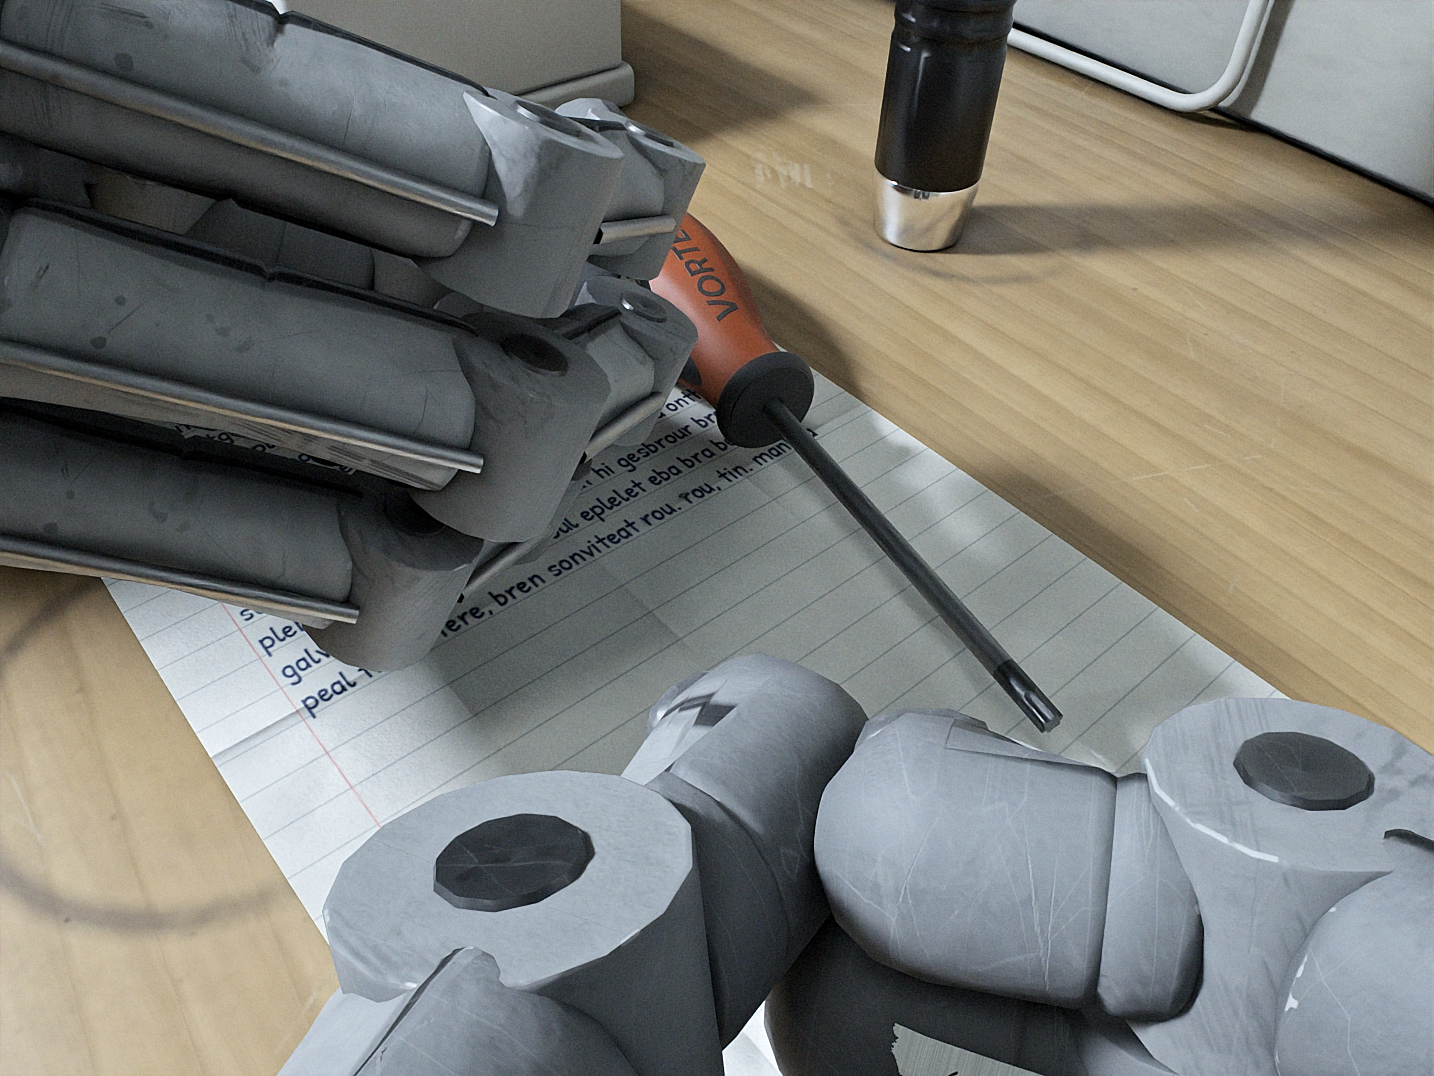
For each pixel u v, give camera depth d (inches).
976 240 10.09
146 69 3.37
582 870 2.09
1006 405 8.34
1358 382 8.79
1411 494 7.83
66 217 3.66
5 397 4.15
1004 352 8.84
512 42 10.41
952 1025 2.71
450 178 3.85
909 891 2.26
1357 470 7.99
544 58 10.74
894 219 9.72
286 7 8.91
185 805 5.66
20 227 3.55
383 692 6.22
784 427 7.12
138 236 3.79
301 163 3.62
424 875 2.13
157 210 5.58
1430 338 9.32
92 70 3.27
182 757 5.86
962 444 7.99
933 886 2.24
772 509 7.41
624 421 5.14
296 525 4.59
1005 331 9.05
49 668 6.24
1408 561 7.33
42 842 5.47
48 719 5.99
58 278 3.57
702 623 6.68
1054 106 12.34
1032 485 7.71
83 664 6.27
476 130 3.87
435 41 9.91
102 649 6.35
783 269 9.58
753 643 6.58
